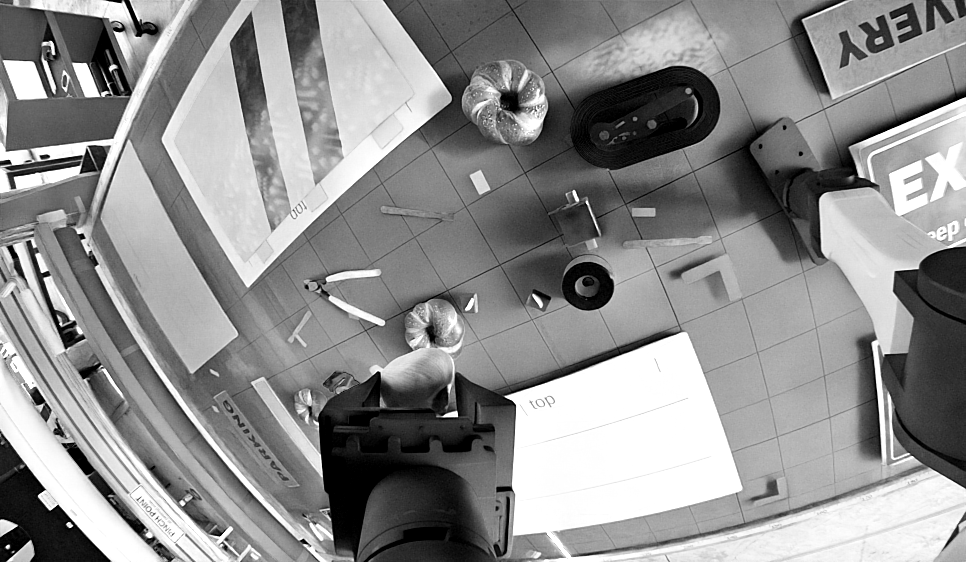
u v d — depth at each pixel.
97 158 1.236
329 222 0.614
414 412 0.183
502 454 0.197
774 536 1.661
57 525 4.615
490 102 0.433
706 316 0.492
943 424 0.095
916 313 0.109
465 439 0.174
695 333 0.506
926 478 0.444
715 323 0.491
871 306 0.168
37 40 1.258
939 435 0.097
